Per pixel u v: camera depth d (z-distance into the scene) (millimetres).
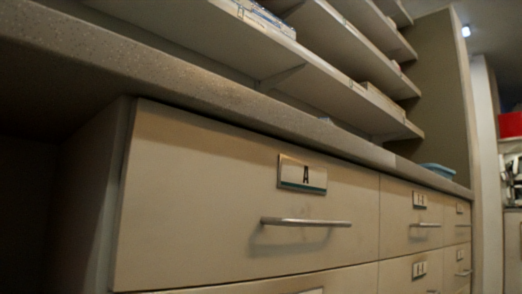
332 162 505
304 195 444
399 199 690
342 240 503
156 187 291
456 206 1093
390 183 662
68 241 380
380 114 1277
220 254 333
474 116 1525
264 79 1038
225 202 346
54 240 473
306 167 449
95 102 328
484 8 1902
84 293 285
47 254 518
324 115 1328
